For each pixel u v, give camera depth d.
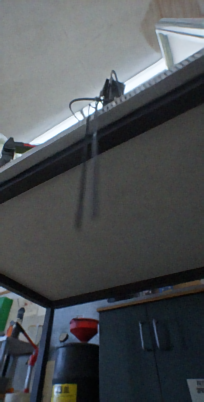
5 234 0.860
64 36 2.093
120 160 0.603
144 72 2.241
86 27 2.044
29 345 2.017
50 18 2.002
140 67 2.273
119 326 1.365
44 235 0.862
